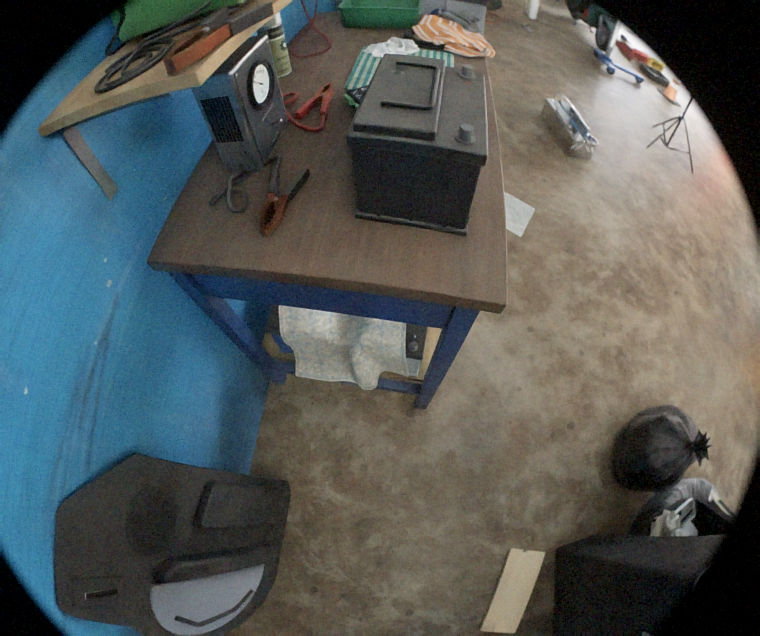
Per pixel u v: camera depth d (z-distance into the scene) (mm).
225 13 257
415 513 1186
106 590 421
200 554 705
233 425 1091
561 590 963
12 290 299
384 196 515
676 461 852
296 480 1249
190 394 819
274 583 1115
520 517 1147
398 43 795
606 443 1205
